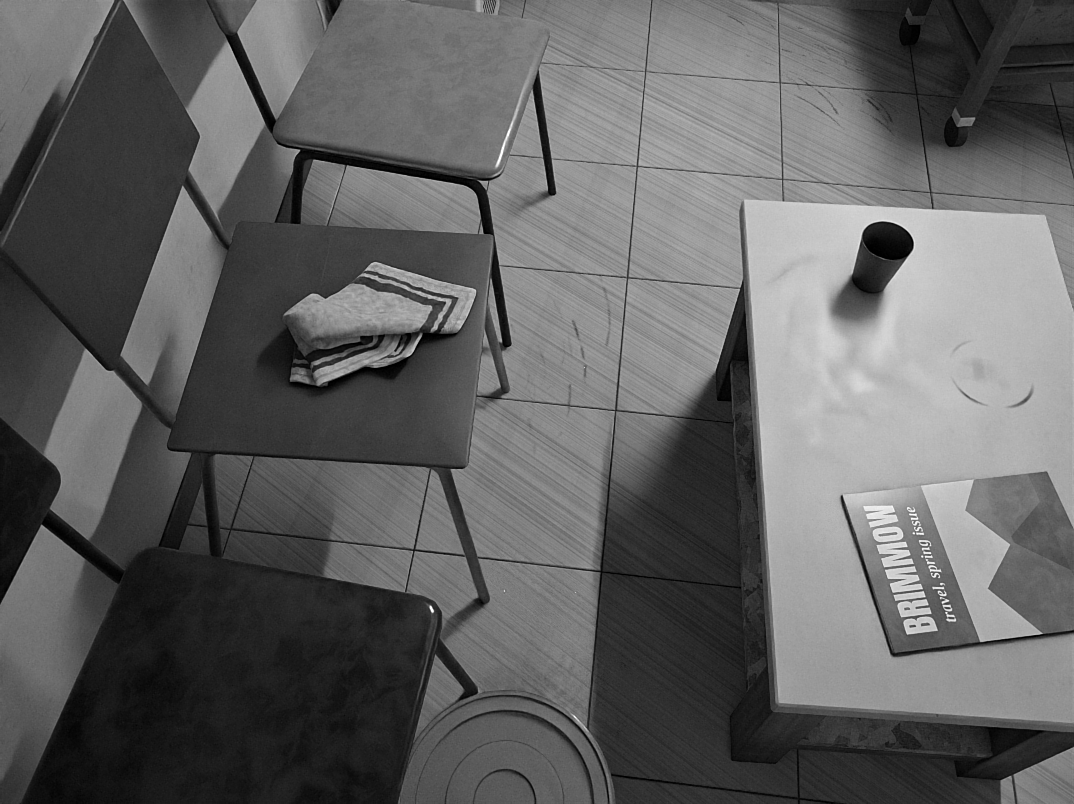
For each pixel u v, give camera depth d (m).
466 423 1.280
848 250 1.459
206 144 1.626
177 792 1.028
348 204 2.114
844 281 1.426
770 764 1.485
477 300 1.392
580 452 1.780
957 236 1.475
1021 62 2.050
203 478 1.342
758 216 1.495
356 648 1.115
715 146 2.219
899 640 1.126
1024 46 2.079
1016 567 1.176
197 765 1.043
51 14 1.155
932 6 2.464
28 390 1.188
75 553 1.339
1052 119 2.275
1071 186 2.157
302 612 1.139
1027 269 1.441
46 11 1.144
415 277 1.402
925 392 1.321
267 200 1.940
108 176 1.105
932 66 2.376
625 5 2.499
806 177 2.167
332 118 1.598
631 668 1.564
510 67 1.673
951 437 1.282
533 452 1.780
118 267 1.121
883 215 1.498
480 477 1.751
